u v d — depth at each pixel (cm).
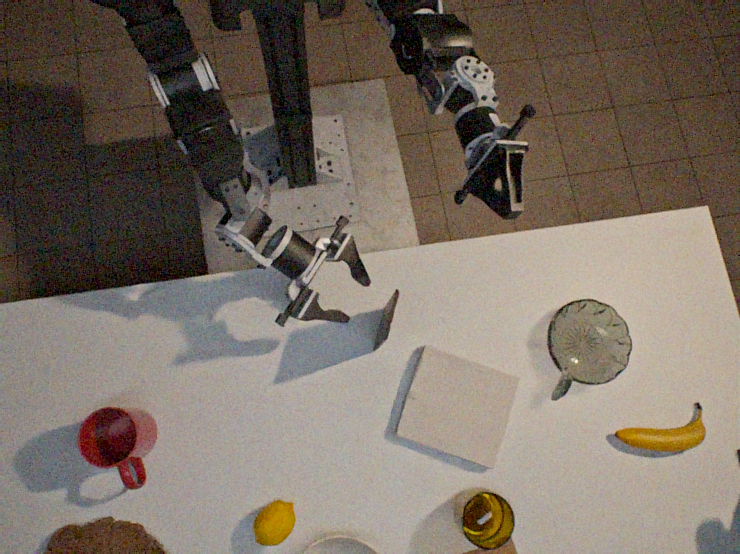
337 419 95.5
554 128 192.0
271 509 87.8
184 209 177.0
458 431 94.1
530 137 190.6
